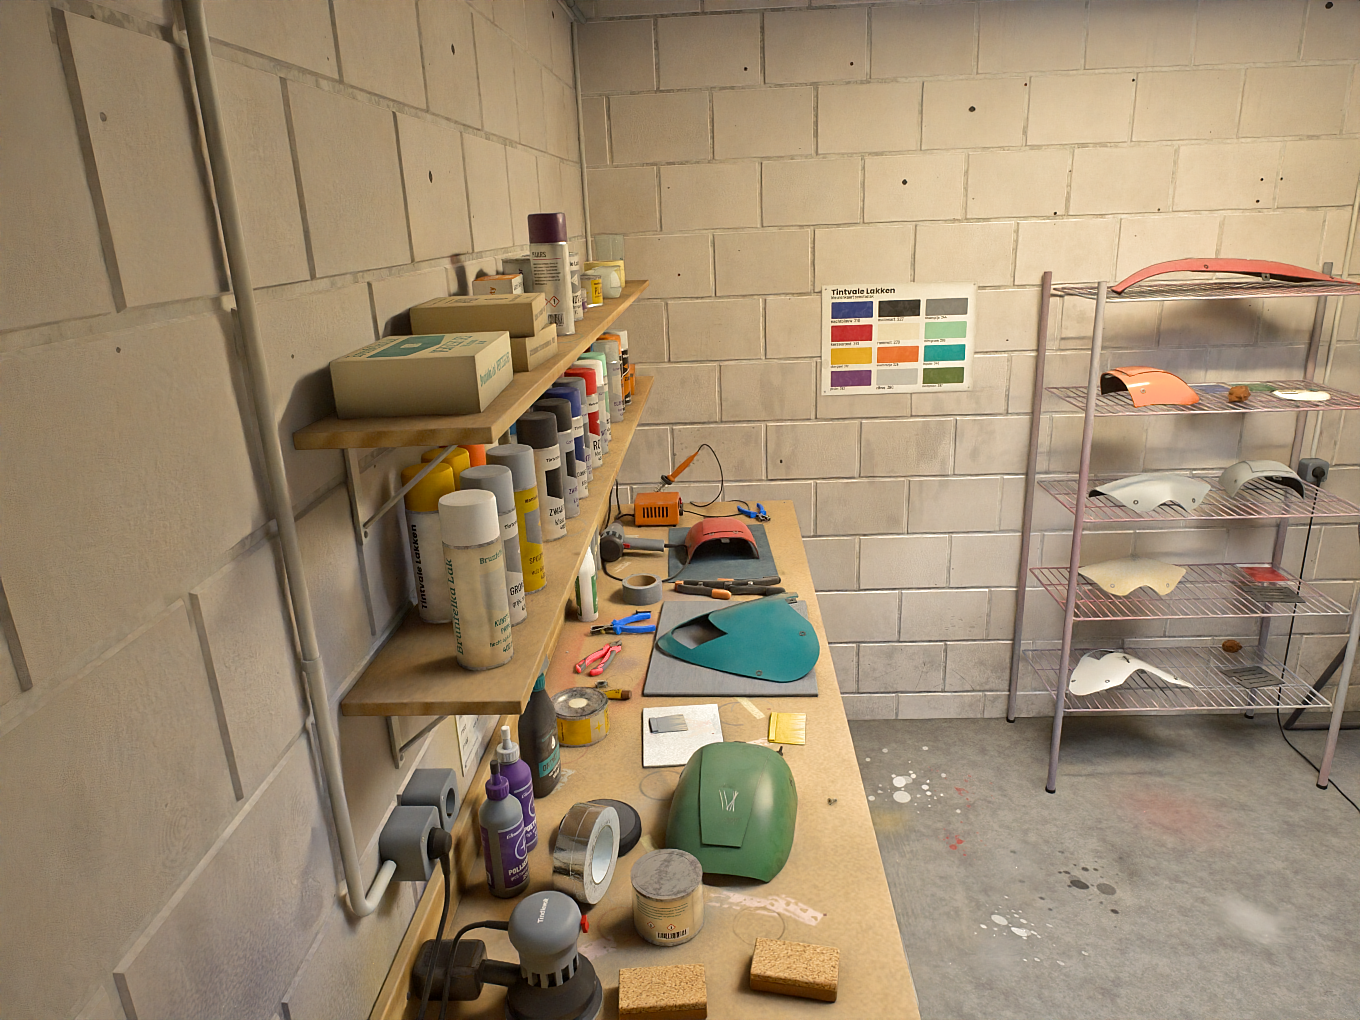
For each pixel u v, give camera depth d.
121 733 0.621
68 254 0.581
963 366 2.946
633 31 2.684
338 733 0.965
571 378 1.700
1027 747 3.159
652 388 3.019
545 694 1.524
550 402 1.485
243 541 0.796
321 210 0.956
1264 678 2.950
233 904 0.754
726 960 1.185
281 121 0.870
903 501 3.103
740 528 2.527
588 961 1.147
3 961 0.512
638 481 3.123
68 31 0.582
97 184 0.611
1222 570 3.134
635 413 2.319
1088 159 2.738
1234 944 2.282
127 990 0.618
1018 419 2.996
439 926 1.092
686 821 1.369
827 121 2.738
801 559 2.539
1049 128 2.715
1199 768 2.996
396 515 1.153
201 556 0.723
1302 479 2.988
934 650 3.273
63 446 0.573
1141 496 2.690
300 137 0.911
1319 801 2.803
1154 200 2.765
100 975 0.599
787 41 2.674
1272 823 2.716
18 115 0.539
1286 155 2.707
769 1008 1.110
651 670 1.935
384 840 1.065
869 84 2.700
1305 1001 2.108
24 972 0.527
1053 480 3.025
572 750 1.673
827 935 1.219
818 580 3.208
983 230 2.816
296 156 0.904
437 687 0.988
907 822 2.802
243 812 0.779
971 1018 2.112
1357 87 2.640
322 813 0.924
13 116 0.536
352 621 1.009
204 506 0.729
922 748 3.182
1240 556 3.110
